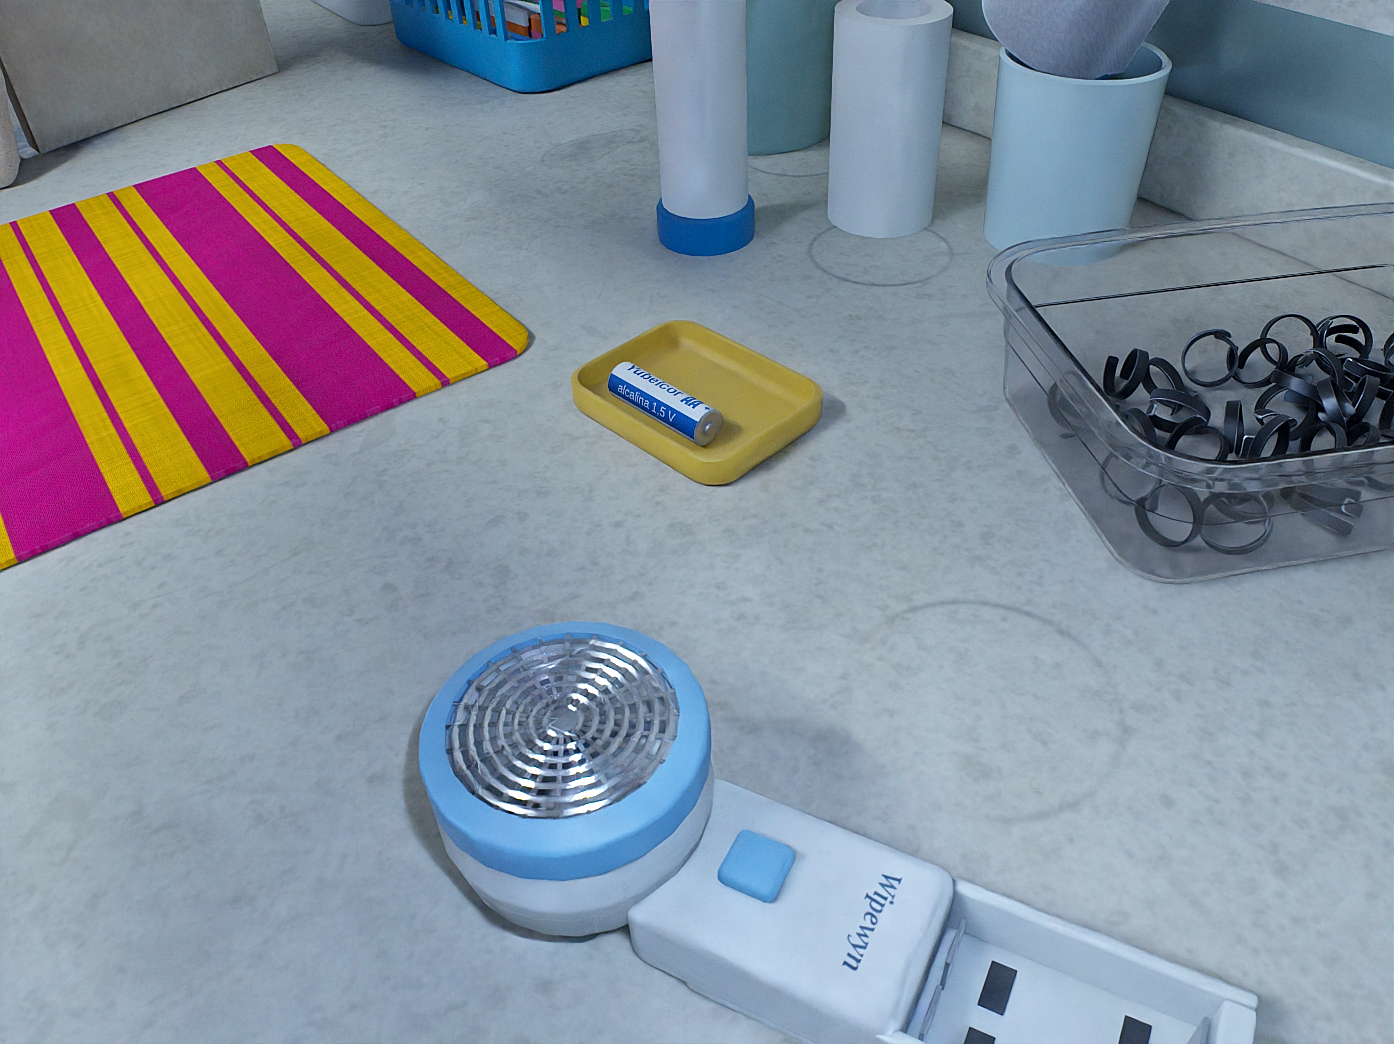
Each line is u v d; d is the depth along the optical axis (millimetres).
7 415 426
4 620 341
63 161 643
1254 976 239
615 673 244
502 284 497
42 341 470
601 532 363
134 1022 240
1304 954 242
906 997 215
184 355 455
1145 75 472
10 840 278
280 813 282
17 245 548
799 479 380
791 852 234
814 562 348
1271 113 486
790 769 288
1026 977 237
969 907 238
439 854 272
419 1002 242
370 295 488
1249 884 256
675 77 460
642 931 233
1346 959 240
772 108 579
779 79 567
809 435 400
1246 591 331
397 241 529
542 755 227
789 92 575
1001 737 293
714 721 301
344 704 310
